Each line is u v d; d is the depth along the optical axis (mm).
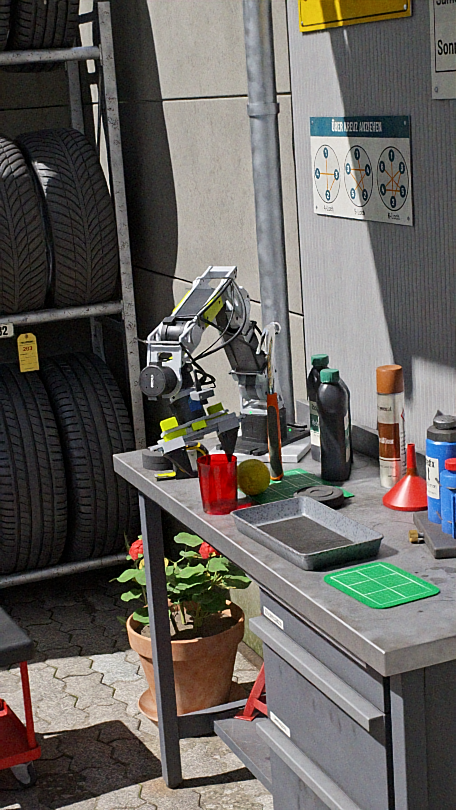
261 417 3010
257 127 3164
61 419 4263
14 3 3981
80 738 3573
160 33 3970
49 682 3928
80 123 4551
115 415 4295
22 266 4080
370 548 2334
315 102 3036
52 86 4761
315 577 2264
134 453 3122
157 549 3139
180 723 3263
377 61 2750
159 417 4524
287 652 2348
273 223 3213
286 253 3375
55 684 3912
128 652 4106
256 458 2978
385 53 2713
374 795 2162
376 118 2779
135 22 4158
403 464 2712
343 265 3030
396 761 2068
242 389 3007
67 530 4455
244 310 2720
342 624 2070
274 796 2591
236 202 3625
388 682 2076
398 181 2734
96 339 4719
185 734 3274
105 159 4652
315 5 2951
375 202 2836
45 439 4202
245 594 4012
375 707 2113
